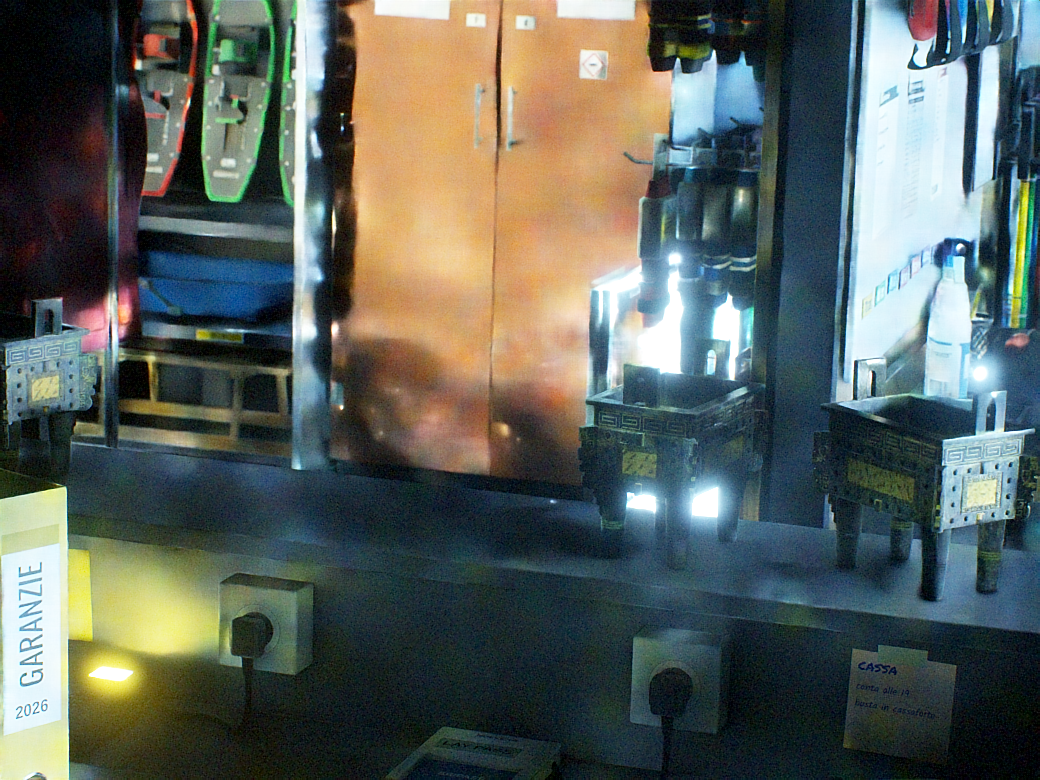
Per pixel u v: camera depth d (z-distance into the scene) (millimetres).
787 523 3540
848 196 3530
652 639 2300
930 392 3873
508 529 2284
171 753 2373
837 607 2072
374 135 6809
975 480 2083
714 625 2322
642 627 2345
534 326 6761
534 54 6619
